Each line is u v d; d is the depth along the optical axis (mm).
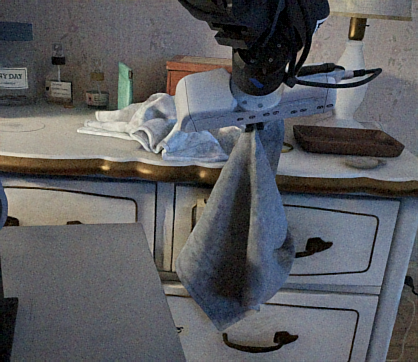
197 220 839
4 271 559
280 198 751
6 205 406
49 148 801
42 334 462
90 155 783
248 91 587
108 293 532
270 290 734
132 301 521
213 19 498
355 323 910
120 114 908
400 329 1477
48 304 506
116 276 565
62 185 812
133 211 835
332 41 1174
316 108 670
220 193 757
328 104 663
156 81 1194
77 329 472
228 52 1176
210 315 850
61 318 486
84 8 1130
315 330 913
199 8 515
